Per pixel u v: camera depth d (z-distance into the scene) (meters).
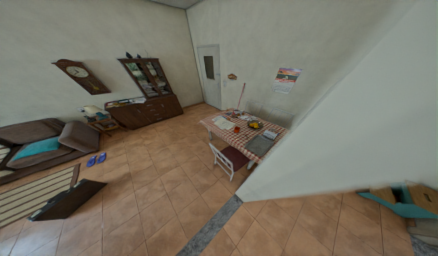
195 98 3.553
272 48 1.405
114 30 1.678
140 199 1.287
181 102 3.296
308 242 0.988
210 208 1.209
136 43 1.917
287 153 0.252
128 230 1.059
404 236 1.018
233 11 1.482
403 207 1.075
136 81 2.025
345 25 0.921
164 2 1.785
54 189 1.381
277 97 1.754
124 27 1.723
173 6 1.930
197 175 1.543
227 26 1.665
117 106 2.020
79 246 0.971
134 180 1.484
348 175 0.178
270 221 1.113
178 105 2.822
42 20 1.296
